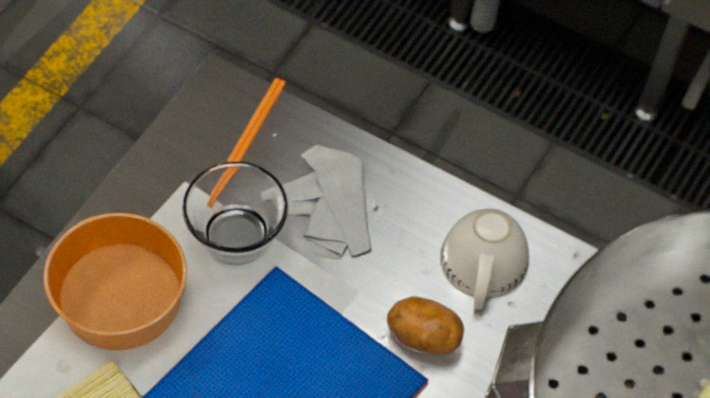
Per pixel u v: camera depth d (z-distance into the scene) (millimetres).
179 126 1982
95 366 1813
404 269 1878
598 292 1691
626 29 3085
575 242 1897
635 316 1677
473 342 1829
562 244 1896
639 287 1694
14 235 2847
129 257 1875
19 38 3073
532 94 3150
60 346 1826
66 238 1826
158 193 1932
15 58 3048
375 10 3132
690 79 3024
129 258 1874
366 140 1972
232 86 2014
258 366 1808
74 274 1863
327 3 3136
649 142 2959
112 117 2978
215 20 3095
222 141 1971
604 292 1691
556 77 3027
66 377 1806
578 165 2924
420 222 1911
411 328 1774
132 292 1851
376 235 1902
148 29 3084
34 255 2826
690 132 3104
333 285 1867
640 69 3037
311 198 1920
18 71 3032
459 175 2913
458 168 2920
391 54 3055
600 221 2863
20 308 1851
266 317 1840
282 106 1998
